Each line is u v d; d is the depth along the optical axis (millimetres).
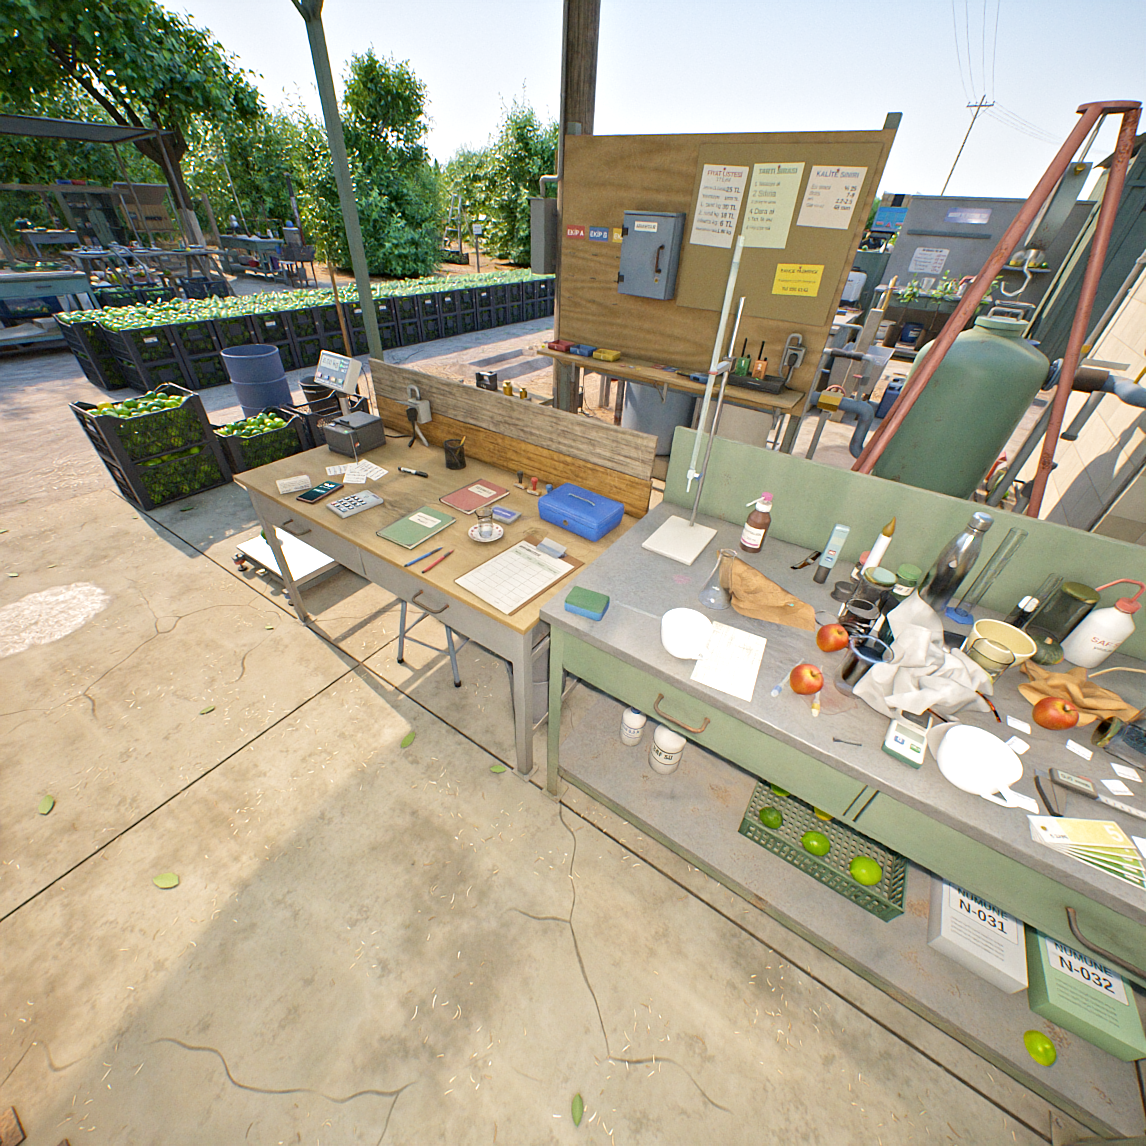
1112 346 2998
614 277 2677
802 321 2282
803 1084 1135
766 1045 1186
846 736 906
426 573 1404
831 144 1938
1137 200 5367
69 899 1362
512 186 13465
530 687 1453
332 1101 1082
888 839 922
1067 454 2952
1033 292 6564
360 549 1581
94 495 3104
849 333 7245
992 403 2381
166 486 3041
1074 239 6149
